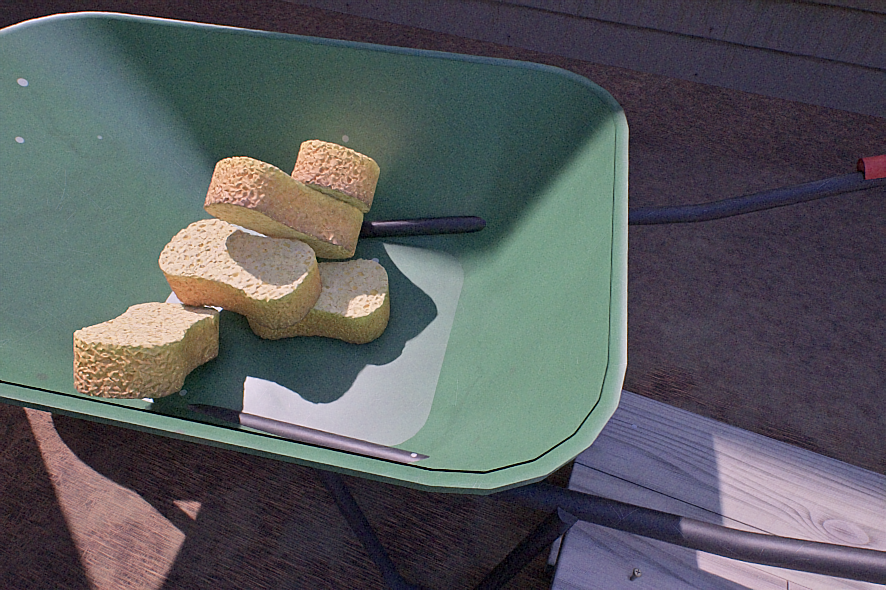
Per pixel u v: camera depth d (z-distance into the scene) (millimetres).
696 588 559
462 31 2052
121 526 942
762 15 1686
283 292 675
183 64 864
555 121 781
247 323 795
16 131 783
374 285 764
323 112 855
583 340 521
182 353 615
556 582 560
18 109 796
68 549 919
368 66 816
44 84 831
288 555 915
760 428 1070
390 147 859
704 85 1861
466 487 399
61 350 717
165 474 1000
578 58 1964
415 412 709
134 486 985
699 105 1783
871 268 1339
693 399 1108
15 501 967
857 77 1707
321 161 712
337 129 862
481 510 965
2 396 441
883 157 739
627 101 1794
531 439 476
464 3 1988
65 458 1017
